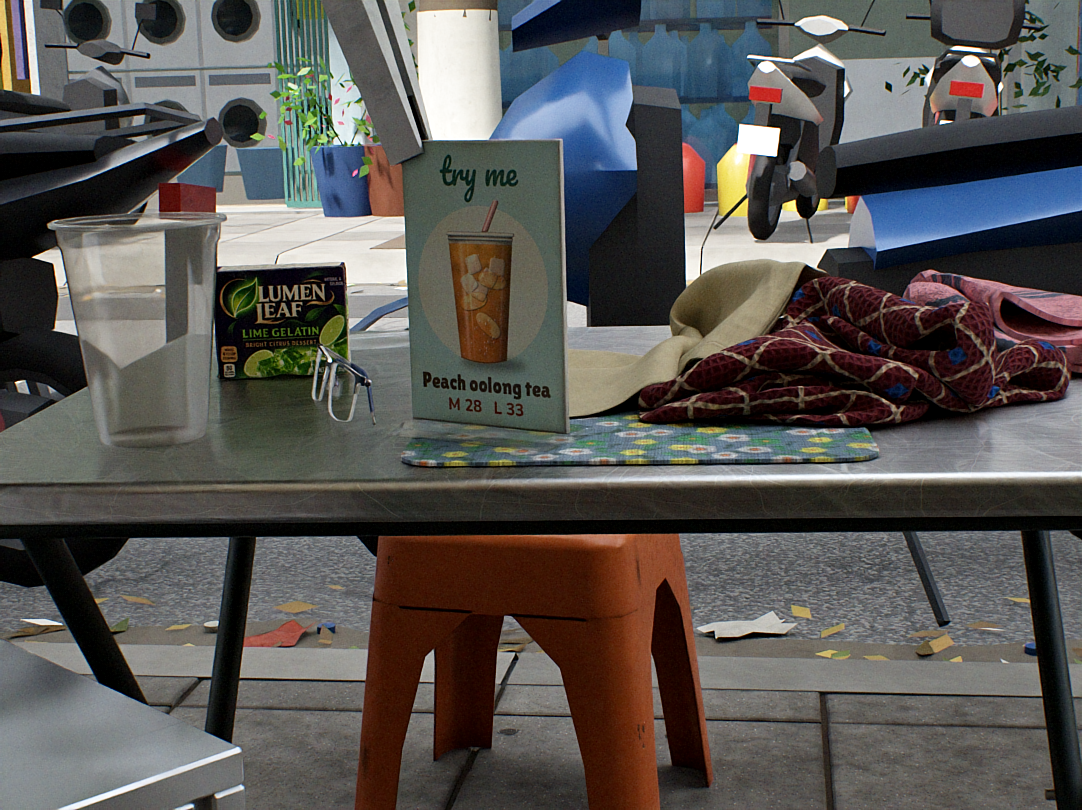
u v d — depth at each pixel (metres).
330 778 1.844
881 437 0.878
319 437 0.917
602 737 1.543
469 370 0.893
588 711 1.545
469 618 1.869
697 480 0.803
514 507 0.810
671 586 1.690
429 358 0.906
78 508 0.825
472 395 0.894
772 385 0.919
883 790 1.774
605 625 1.536
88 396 1.064
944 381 0.915
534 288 0.861
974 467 0.805
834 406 0.906
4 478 0.839
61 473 0.846
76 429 0.958
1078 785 1.082
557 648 1.548
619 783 1.545
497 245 0.869
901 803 1.741
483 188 0.868
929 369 0.913
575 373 1.046
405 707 1.599
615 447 0.859
